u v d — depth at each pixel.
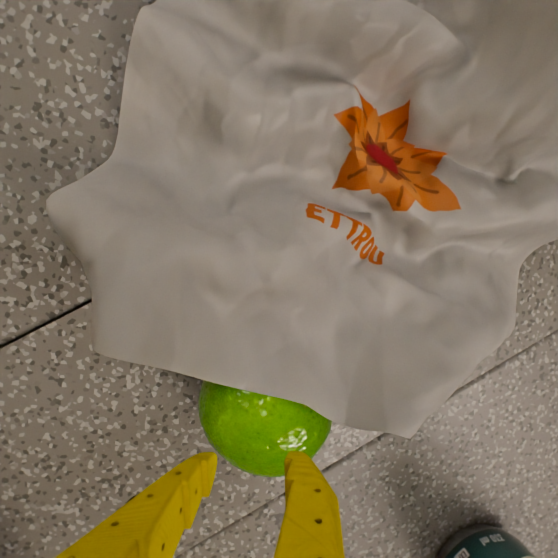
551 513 0.239
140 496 0.084
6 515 0.163
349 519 0.205
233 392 0.126
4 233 0.141
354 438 0.194
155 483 0.089
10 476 0.160
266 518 0.193
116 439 0.167
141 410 0.166
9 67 0.130
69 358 0.155
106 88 0.138
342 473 0.197
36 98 0.134
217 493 0.183
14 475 0.160
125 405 0.164
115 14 0.134
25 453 0.159
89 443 0.164
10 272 0.144
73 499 0.168
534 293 0.200
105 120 0.140
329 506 0.079
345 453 0.195
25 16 0.128
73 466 0.165
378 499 0.206
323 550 0.067
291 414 0.124
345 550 0.208
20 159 0.137
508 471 0.223
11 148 0.136
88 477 0.168
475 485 0.219
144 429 0.169
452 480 0.215
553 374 0.215
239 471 0.184
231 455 0.128
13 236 0.141
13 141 0.135
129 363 0.161
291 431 0.124
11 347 0.149
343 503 0.201
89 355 0.157
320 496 0.082
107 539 0.071
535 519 0.237
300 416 0.126
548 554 0.246
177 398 0.169
